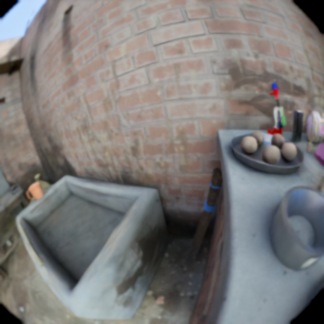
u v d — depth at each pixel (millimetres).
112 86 558
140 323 325
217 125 478
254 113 391
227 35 279
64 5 270
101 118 678
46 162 1366
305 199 79
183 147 580
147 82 496
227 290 61
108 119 660
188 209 759
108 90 579
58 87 691
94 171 936
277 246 68
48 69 641
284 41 157
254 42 243
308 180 117
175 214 824
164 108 531
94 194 851
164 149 627
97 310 202
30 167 1317
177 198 740
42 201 763
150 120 580
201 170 601
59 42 489
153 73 468
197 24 293
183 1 237
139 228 506
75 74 591
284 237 62
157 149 639
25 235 375
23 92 967
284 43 164
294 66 196
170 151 617
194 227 817
